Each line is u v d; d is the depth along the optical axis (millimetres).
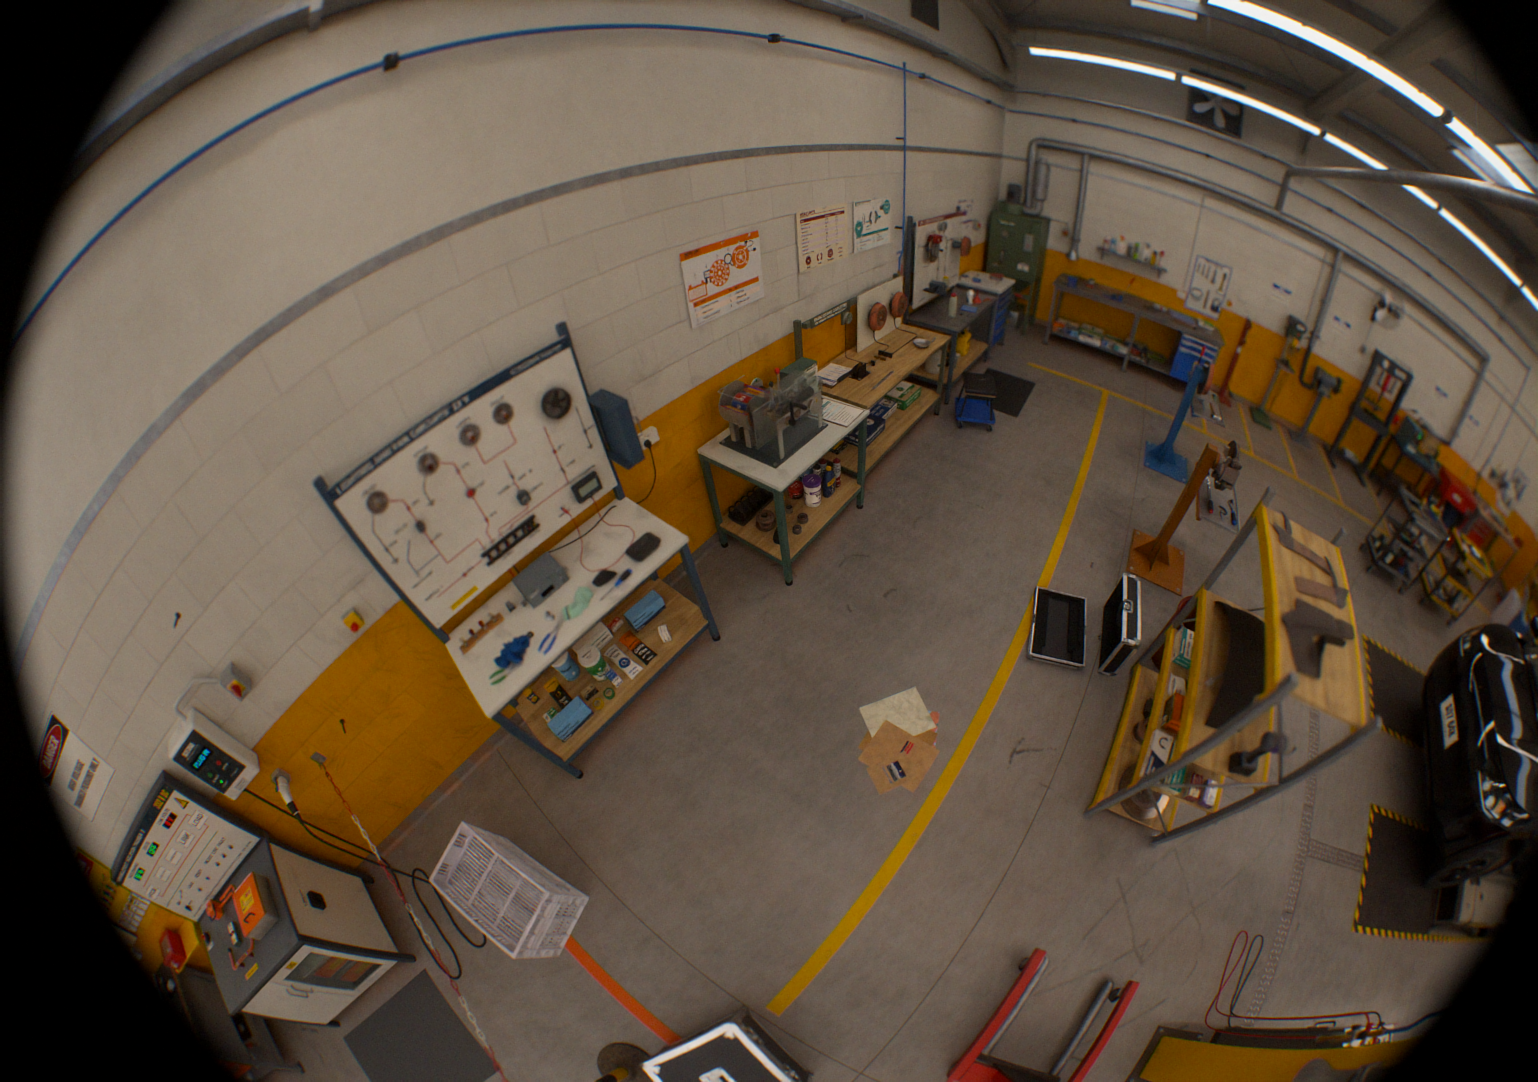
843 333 3604
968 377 4102
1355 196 1949
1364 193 1862
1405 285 1924
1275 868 1165
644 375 2243
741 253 2391
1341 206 2240
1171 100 3073
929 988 1267
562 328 1686
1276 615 1001
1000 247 5351
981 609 2796
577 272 1696
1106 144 4020
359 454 1192
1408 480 2909
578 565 2014
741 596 2971
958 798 1965
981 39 3333
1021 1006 1079
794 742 2254
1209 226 3782
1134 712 2040
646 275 1990
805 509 3199
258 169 443
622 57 1284
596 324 1891
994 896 1566
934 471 3797
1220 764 1144
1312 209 2595
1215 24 1624
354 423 1140
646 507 2616
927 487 3657
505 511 1728
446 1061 610
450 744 1864
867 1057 1022
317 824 1095
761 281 2616
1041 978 1201
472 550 1641
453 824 1744
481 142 1081
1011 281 5007
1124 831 1663
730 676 2554
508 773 2037
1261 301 3801
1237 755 1107
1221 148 3042
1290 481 3492
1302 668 836
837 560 3159
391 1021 654
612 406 1838
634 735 2277
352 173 754
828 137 2483
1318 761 764
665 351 2289
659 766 2150
